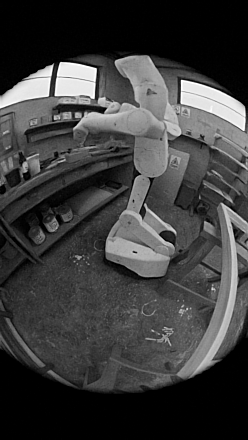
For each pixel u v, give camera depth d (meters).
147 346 0.455
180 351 0.326
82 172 0.864
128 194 1.879
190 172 1.555
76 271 0.985
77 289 0.853
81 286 0.880
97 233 1.345
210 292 0.749
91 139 1.306
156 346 0.441
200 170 1.396
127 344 0.487
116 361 0.246
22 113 0.321
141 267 0.781
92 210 1.312
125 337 0.543
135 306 0.768
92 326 0.609
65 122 0.689
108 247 0.789
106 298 0.819
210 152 1.063
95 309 0.734
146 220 0.862
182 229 1.441
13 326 0.298
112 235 0.936
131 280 0.955
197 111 0.688
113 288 0.893
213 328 0.094
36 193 0.588
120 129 0.234
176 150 1.171
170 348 0.390
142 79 0.075
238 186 0.967
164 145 0.329
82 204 1.382
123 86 0.808
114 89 0.797
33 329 0.418
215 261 1.030
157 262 0.739
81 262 1.062
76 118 0.733
